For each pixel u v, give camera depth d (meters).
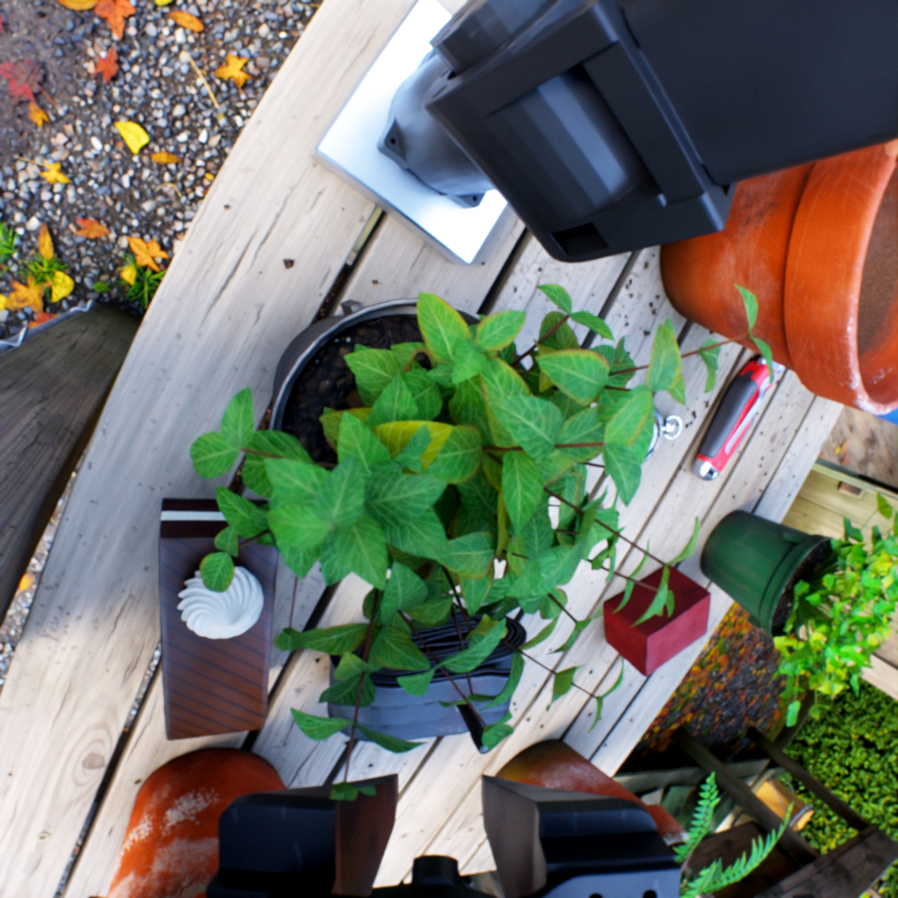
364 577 0.090
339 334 0.178
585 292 0.306
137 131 0.764
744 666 2.587
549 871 0.098
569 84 0.107
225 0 0.751
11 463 0.236
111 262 0.825
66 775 0.261
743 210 0.251
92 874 0.292
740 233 0.252
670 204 0.115
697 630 0.411
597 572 0.402
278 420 0.174
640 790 2.034
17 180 0.717
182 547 0.209
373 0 0.201
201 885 0.204
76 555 0.228
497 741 0.118
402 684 0.110
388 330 0.177
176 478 0.239
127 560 0.240
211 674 0.235
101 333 0.599
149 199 0.817
